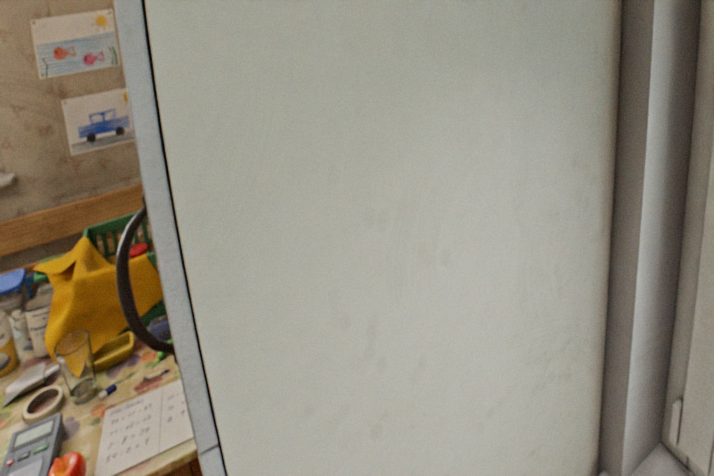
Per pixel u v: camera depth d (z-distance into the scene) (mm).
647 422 809
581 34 636
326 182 443
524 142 597
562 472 755
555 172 640
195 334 382
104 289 1365
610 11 667
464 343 578
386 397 514
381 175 479
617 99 702
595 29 652
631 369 743
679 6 680
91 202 1899
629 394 752
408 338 524
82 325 1329
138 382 1284
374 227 481
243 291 403
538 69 596
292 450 449
